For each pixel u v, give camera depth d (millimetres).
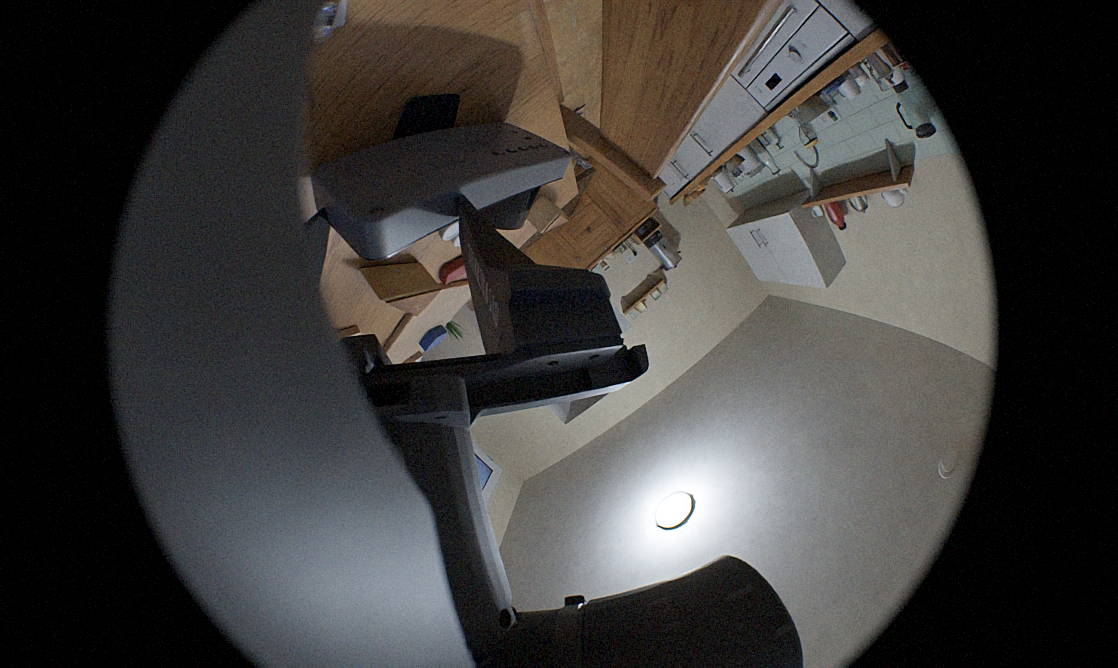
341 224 86
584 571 1596
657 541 1447
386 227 85
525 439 3639
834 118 499
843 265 1163
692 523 1376
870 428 727
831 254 1175
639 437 2750
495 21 81
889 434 571
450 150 122
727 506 1279
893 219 532
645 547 1468
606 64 145
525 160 139
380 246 89
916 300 548
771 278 1938
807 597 389
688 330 2999
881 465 524
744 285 2768
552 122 225
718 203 2428
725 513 1246
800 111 462
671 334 3042
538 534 2415
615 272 2993
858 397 930
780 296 2473
